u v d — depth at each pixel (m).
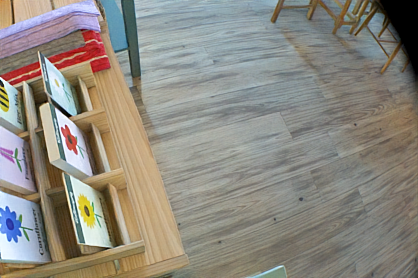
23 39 0.540
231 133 1.436
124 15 1.198
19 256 0.332
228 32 1.641
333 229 1.184
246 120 1.443
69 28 0.524
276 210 1.280
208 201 1.355
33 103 0.468
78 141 0.421
